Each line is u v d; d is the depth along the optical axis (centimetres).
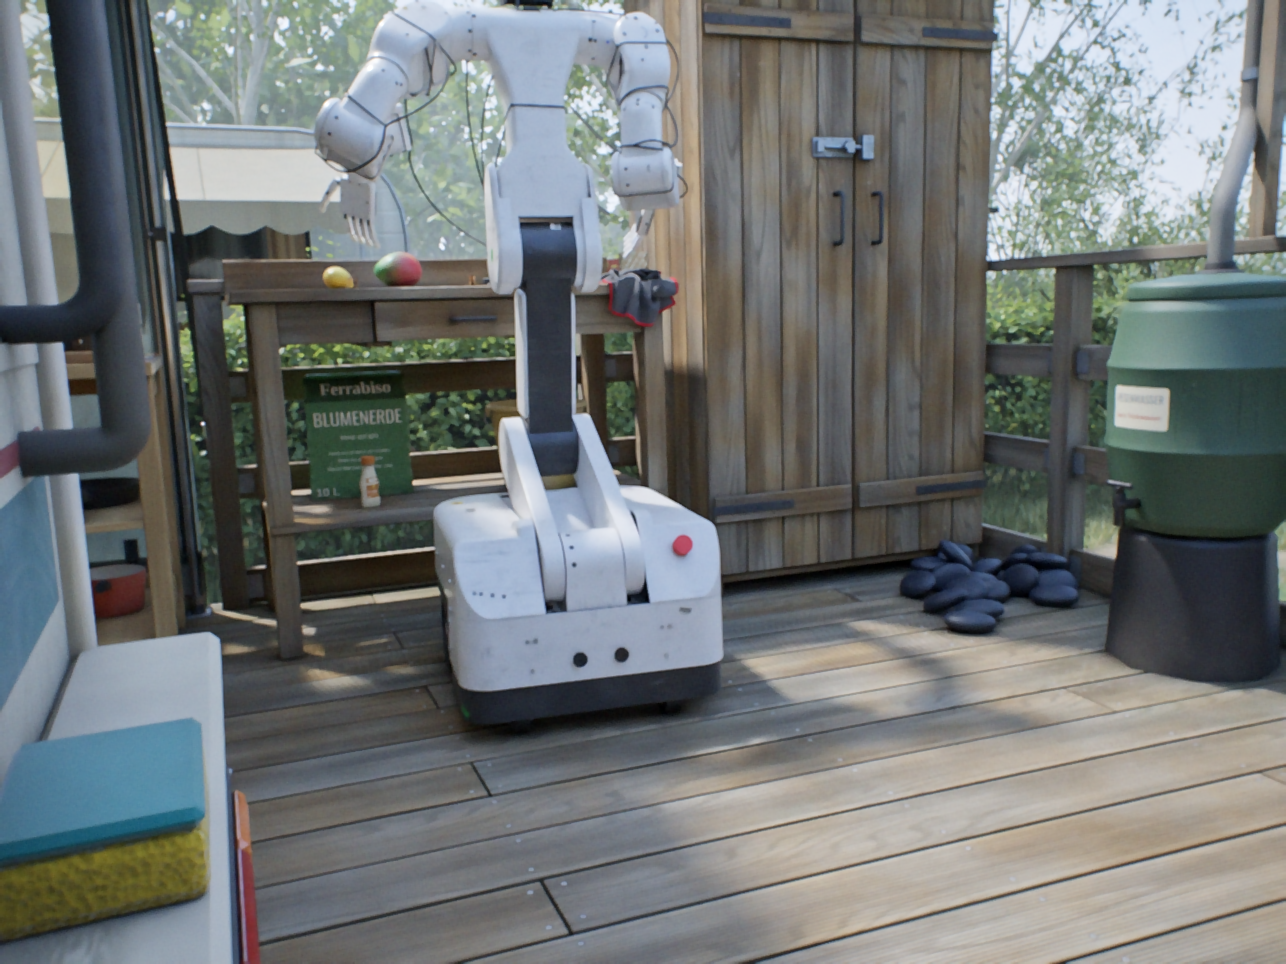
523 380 234.7
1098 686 226.2
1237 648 226.4
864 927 142.2
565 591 205.8
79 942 32.8
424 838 169.6
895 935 140.3
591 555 205.4
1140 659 234.8
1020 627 267.4
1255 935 138.9
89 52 49.4
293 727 217.1
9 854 32.4
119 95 280.9
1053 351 298.4
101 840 33.3
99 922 33.8
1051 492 303.6
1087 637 258.1
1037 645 253.2
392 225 786.4
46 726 51.6
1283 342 215.7
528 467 225.3
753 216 287.7
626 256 281.4
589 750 200.8
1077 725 206.0
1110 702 217.3
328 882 157.5
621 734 208.1
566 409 237.8
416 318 259.0
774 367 296.0
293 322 250.7
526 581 203.7
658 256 312.5
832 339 301.3
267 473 252.2
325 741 209.2
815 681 233.4
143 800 35.0
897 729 206.4
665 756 197.1
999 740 200.0
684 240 295.0
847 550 312.5
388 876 158.6
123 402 52.2
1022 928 141.3
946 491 320.4
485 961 137.4
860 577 319.5
